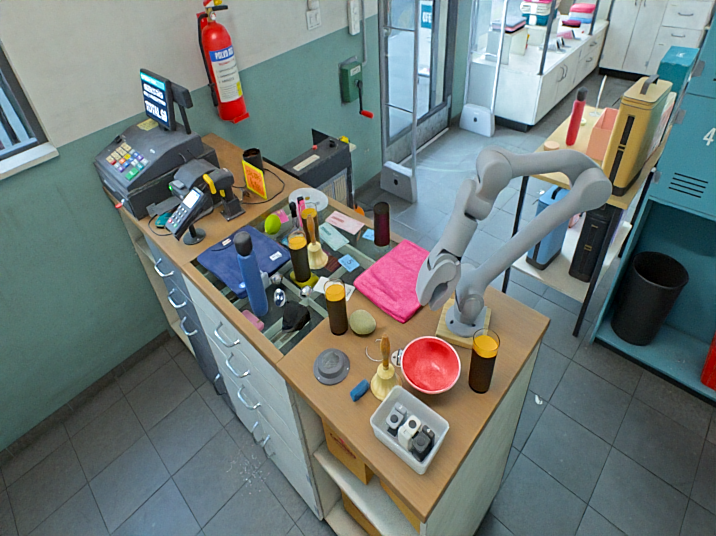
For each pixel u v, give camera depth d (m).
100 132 1.852
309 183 2.313
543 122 4.046
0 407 1.938
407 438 0.885
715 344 1.781
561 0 5.016
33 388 2.019
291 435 1.351
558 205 0.903
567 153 0.837
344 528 1.593
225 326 1.353
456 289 1.064
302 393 1.051
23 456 2.058
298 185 1.758
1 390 1.916
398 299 1.213
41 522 1.827
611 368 2.095
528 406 1.994
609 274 2.550
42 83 1.640
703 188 1.542
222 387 1.946
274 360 1.124
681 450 1.787
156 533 1.750
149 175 1.652
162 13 1.872
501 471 1.531
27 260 1.813
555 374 2.101
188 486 1.877
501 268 0.995
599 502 1.676
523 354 1.063
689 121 1.485
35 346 1.960
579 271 2.199
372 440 0.940
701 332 2.051
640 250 2.091
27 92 1.619
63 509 1.857
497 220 3.030
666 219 1.944
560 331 2.284
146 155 1.688
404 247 1.380
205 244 1.524
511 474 1.783
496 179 0.843
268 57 2.353
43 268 1.870
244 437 2.019
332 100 2.837
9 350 1.883
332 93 2.815
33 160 1.685
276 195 1.713
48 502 1.885
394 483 0.870
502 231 2.936
